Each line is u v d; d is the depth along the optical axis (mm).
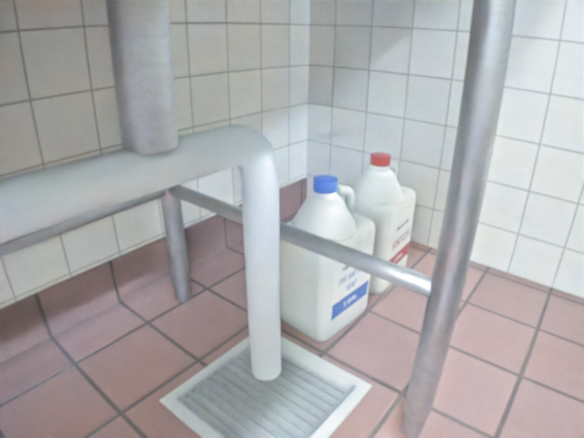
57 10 582
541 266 902
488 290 892
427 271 965
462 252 416
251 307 531
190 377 655
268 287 513
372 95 1031
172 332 754
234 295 868
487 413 590
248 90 968
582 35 699
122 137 330
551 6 715
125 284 835
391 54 960
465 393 628
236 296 865
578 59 719
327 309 699
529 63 779
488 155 373
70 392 608
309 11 1054
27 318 677
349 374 667
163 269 908
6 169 593
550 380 644
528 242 905
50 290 702
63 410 574
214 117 911
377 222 798
